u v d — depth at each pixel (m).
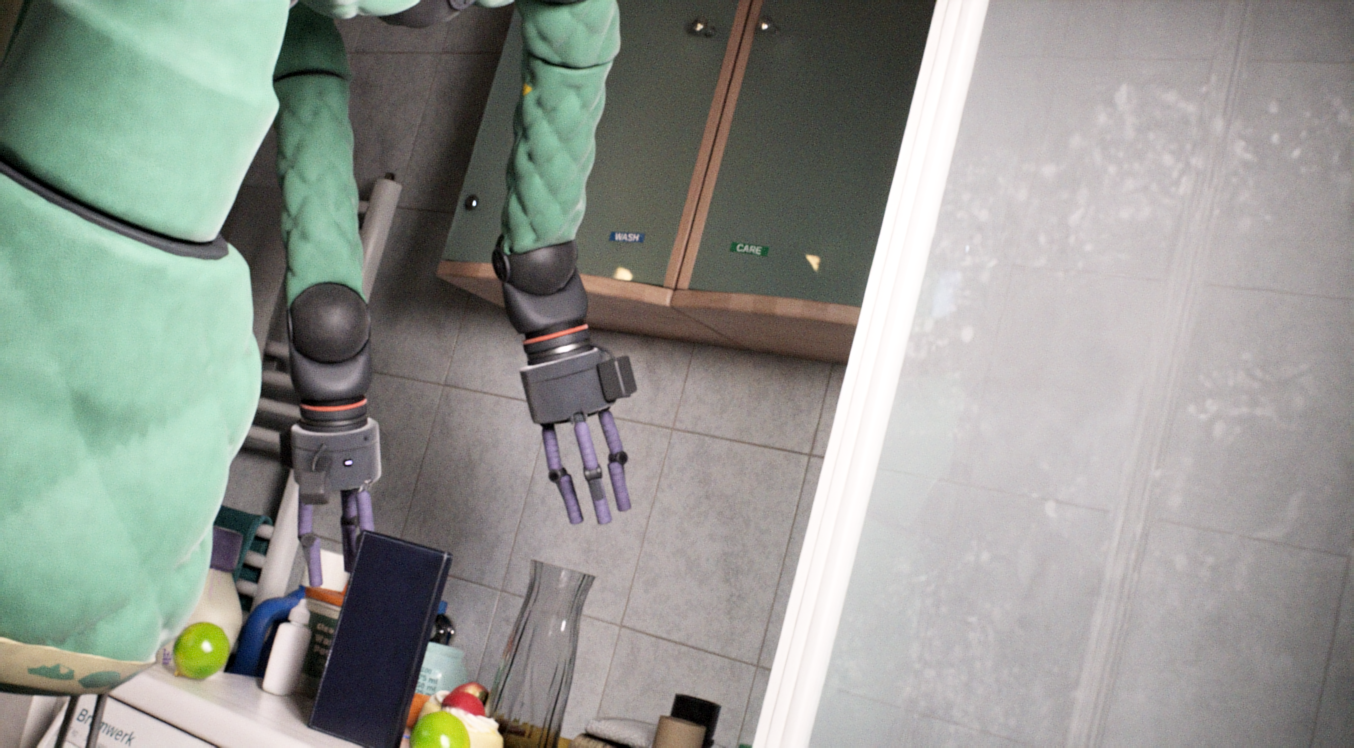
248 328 0.887
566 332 1.395
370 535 1.404
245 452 2.313
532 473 1.985
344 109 1.431
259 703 1.452
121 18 0.774
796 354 1.773
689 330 1.804
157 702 1.396
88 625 0.823
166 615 0.869
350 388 1.405
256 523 2.126
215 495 0.874
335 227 1.401
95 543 0.811
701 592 1.792
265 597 2.099
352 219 1.415
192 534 0.864
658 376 1.910
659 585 1.828
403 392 2.155
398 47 2.358
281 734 1.312
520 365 2.044
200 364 0.847
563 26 1.187
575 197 1.336
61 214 0.765
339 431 1.411
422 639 1.367
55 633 0.809
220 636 1.481
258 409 2.194
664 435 1.881
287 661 1.541
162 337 0.813
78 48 0.770
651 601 1.828
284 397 2.295
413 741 1.297
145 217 0.799
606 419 1.444
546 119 1.274
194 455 0.853
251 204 2.297
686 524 1.829
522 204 1.338
